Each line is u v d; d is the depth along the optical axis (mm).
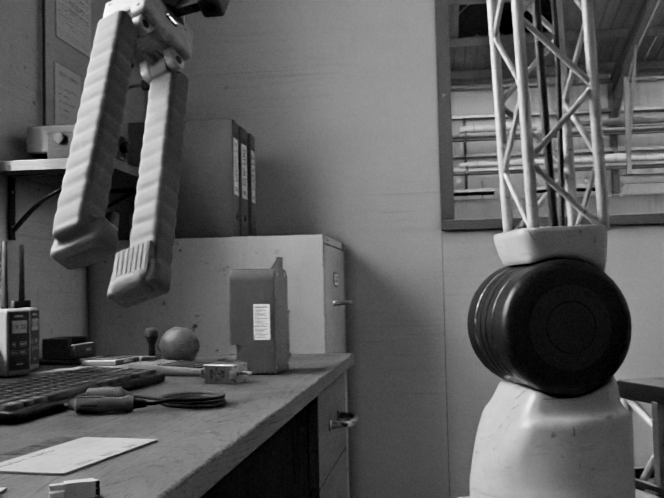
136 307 2208
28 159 1931
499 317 922
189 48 880
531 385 920
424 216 2605
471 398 2561
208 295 2186
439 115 2606
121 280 709
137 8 831
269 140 2678
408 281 2602
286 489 1445
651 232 2519
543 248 934
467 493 2549
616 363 920
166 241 749
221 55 2711
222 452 745
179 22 879
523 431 905
